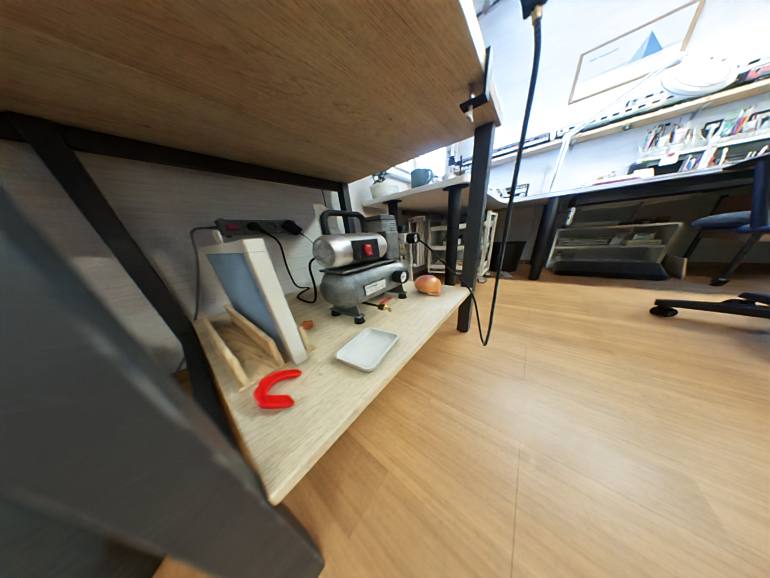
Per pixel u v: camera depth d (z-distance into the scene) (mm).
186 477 95
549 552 219
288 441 181
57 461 65
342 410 209
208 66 241
